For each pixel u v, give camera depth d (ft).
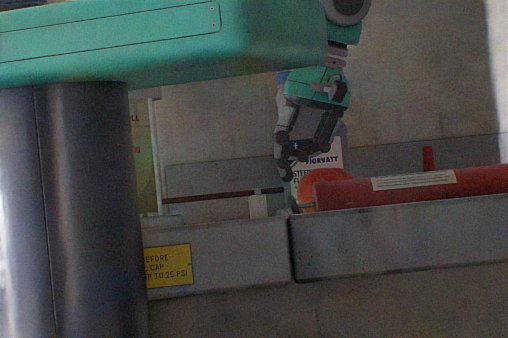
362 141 8.361
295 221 6.022
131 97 6.770
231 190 8.277
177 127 8.287
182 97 8.294
